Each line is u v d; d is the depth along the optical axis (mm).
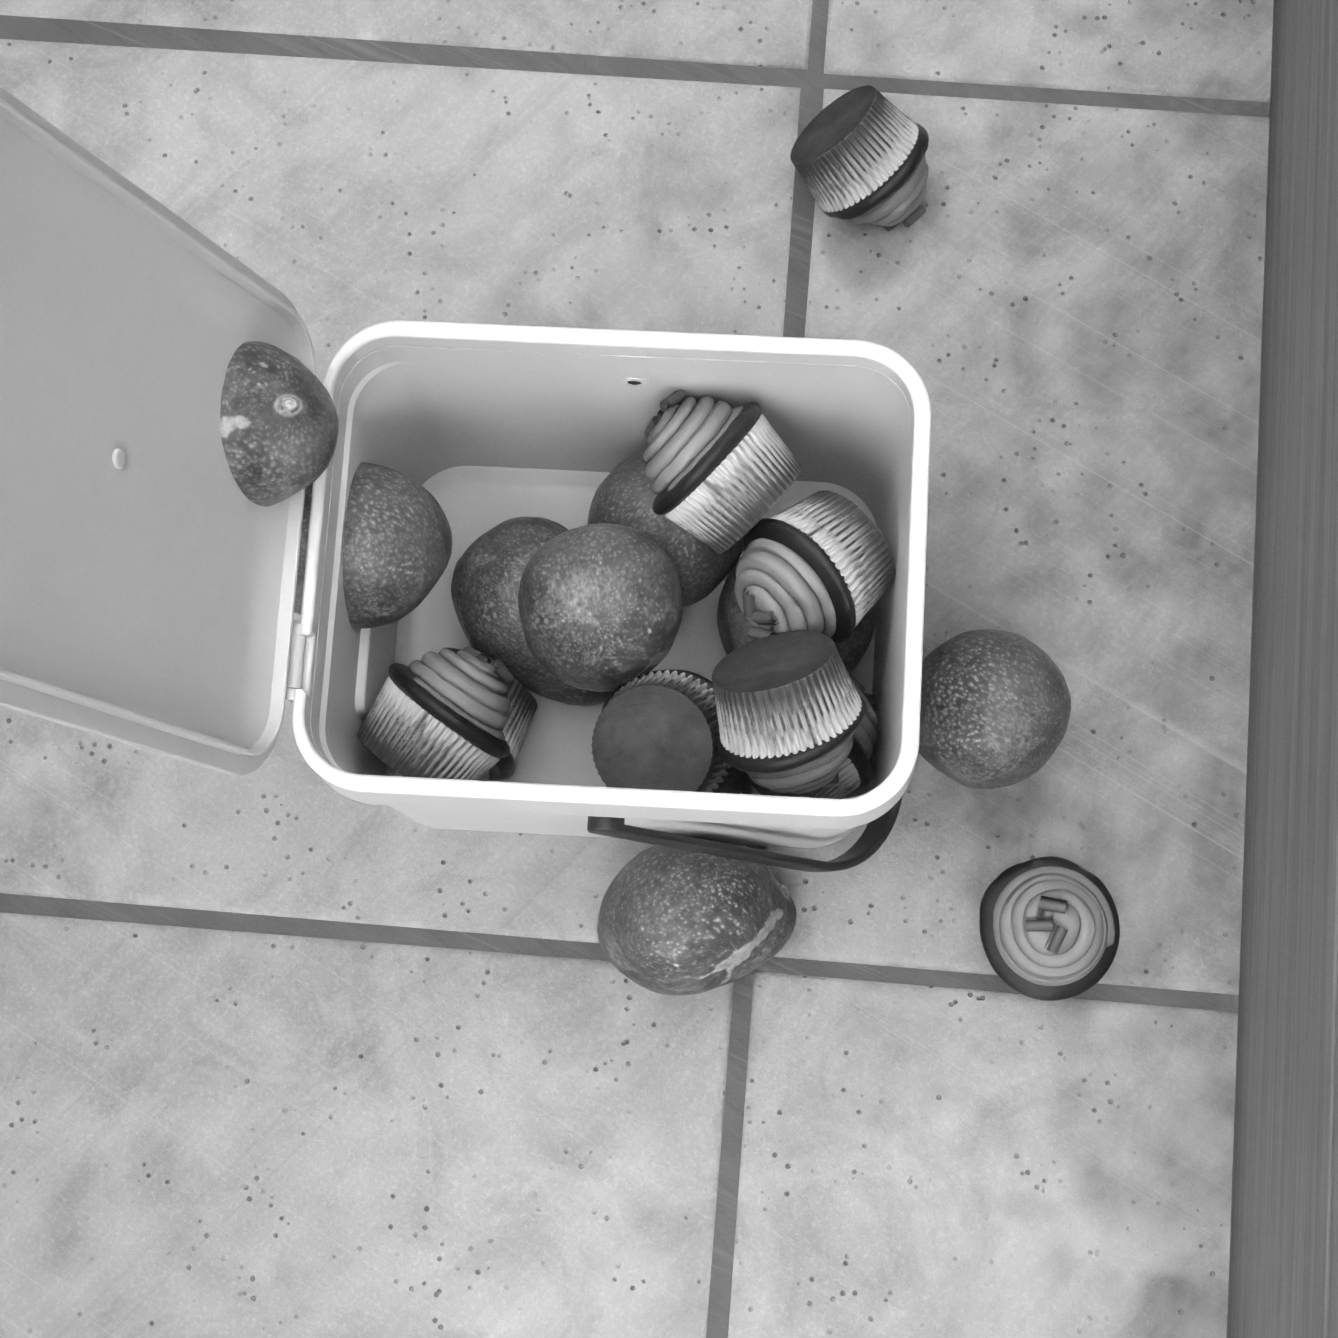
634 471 999
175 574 819
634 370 941
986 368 1103
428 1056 1045
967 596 1080
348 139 1137
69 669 754
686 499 944
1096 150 1124
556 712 1074
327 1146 1038
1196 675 1069
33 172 737
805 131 1100
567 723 1073
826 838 1009
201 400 837
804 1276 1020
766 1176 1030
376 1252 1028
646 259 1120
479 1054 1044
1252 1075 996
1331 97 986
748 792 1026
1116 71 1130
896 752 907
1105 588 1079
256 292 865
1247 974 1022
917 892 1052
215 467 847
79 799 1073
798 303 1114
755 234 1121
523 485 1096
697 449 940
